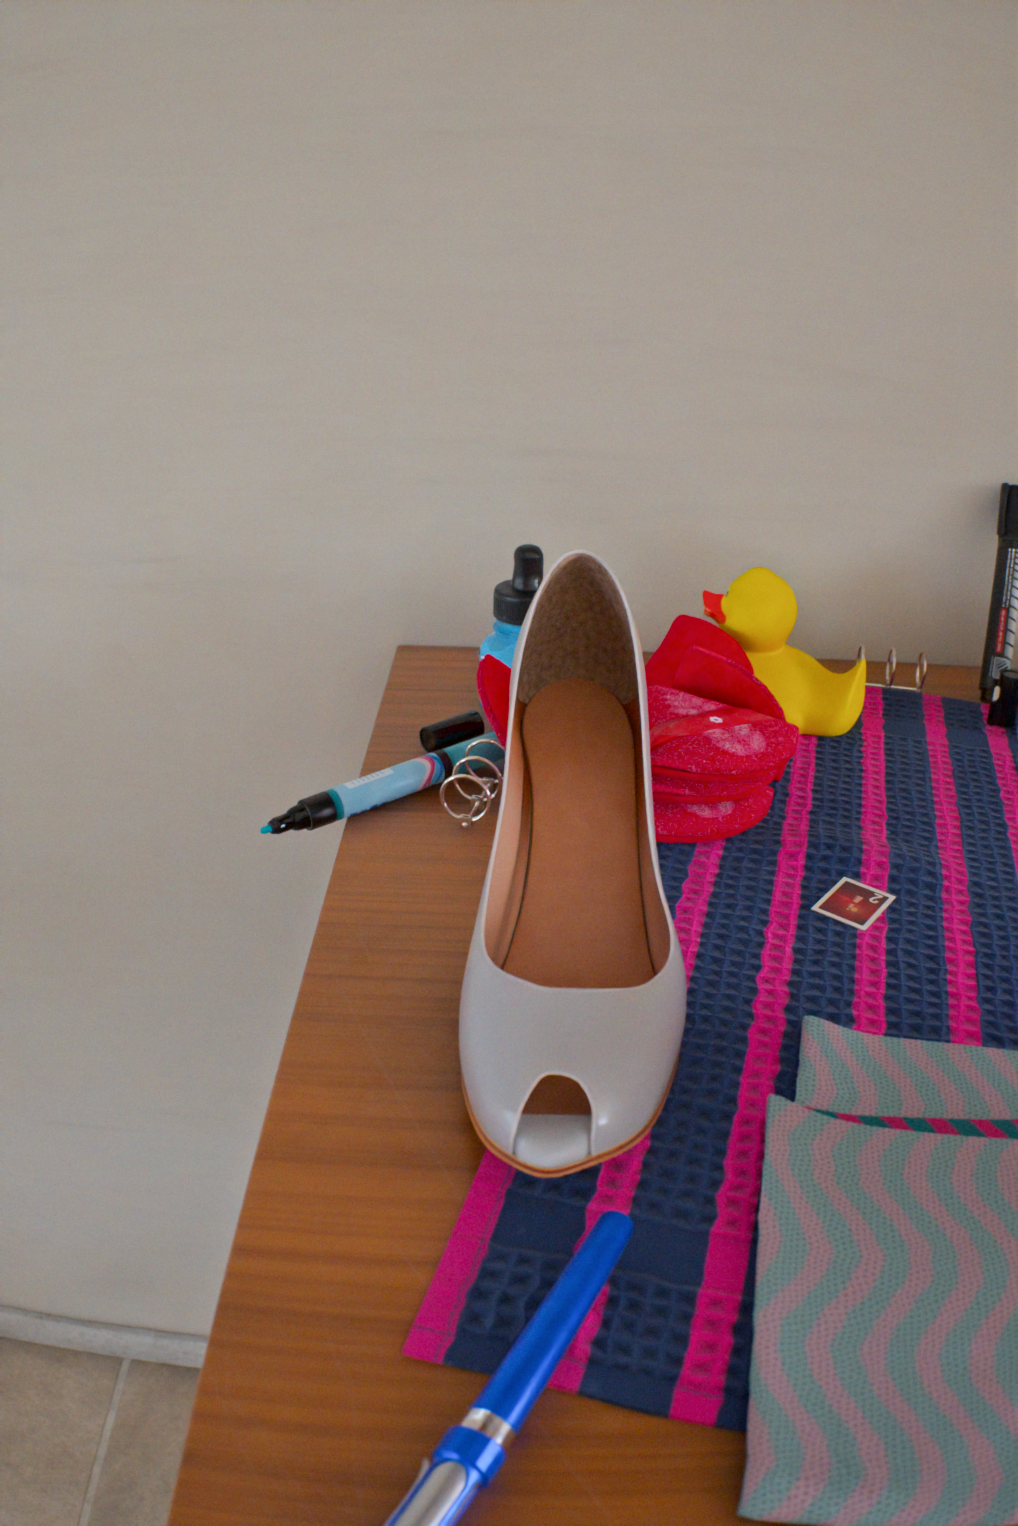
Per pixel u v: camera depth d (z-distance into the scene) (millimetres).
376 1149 356
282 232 625
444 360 659
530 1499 247
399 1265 315
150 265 633
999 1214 319
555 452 683
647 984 359
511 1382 263
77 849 817
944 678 714
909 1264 304
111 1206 993
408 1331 294
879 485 685
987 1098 368
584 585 469
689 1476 252
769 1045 400
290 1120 366
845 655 737
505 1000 350
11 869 827
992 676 666
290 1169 347
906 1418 256
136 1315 1072
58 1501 918
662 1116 369
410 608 730
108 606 732
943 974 435
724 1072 388
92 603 731
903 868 498
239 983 867
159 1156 958
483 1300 301
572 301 642
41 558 717
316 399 671
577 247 627
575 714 473
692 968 440
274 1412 267
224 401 671
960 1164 339
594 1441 262
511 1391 261
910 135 585
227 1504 240
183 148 600
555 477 690
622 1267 312
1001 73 560
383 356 658
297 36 569
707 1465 255
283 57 575
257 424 678
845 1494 234
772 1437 252
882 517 695
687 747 496
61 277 634
